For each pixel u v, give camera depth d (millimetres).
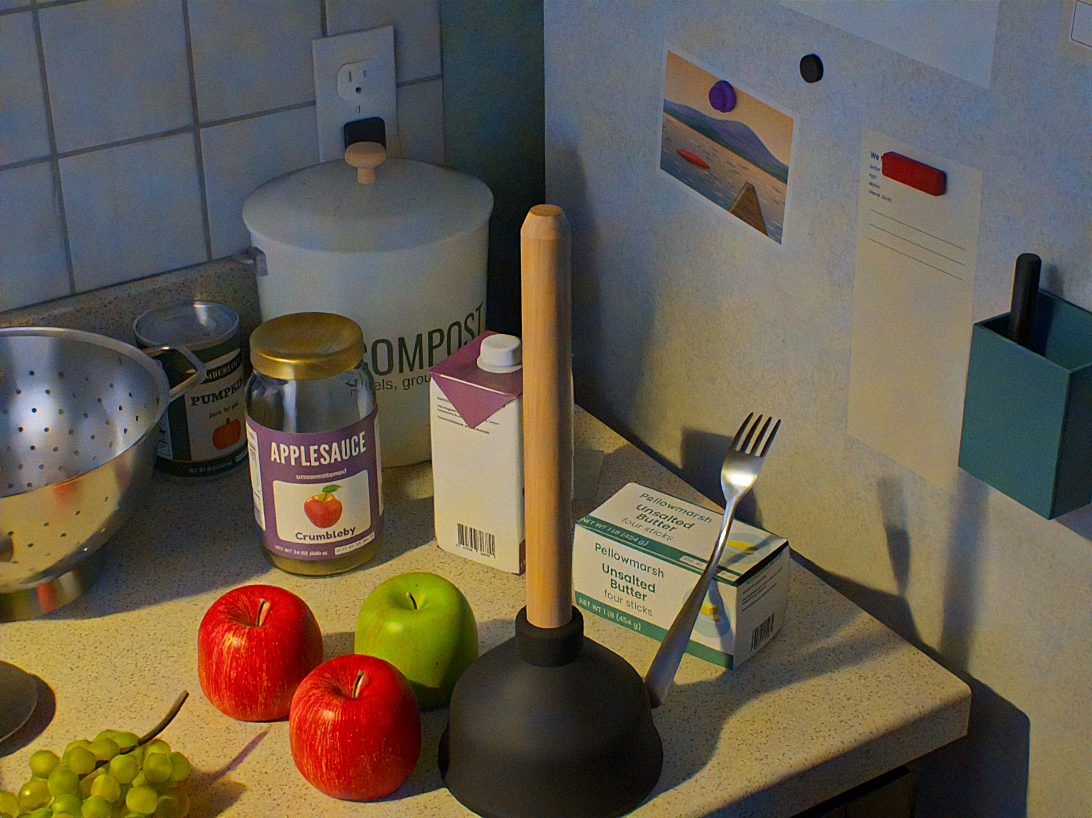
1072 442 1054
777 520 1369
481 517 1252
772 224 1279
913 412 1205
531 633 1032
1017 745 1205
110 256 1420
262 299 1363
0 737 1091
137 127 1389
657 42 1338
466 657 1122
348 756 1030
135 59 1367
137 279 1441
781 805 1089
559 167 1498
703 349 1392
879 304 1205
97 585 1254
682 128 1339
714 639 1160
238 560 1279
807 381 1294
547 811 1033
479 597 1238
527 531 1013
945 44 1091
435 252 1310
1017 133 1062
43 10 1315
